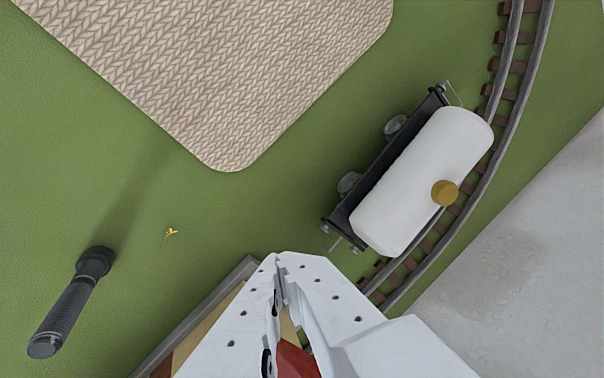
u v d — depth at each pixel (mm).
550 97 286
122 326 200
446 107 182
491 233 327
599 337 221
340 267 255
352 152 223
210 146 181
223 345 66
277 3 169
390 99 221
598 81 304
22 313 175
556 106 293
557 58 272
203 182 189
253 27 169
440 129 175
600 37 284
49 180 159
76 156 160
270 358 69
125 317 198
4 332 174
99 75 152
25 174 154
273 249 224
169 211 187
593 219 274
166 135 172
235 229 208
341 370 55
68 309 132
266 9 168
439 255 283
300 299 86
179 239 195
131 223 181
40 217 163
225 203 199
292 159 207
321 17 181
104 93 155
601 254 253
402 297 300
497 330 264
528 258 286
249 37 170
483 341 265
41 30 139
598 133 326
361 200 204
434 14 212
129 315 199
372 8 191
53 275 174
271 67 179
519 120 280
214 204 196
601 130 326
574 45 275
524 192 334
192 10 156
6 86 141
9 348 178
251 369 60
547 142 306
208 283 213
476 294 294
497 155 274
